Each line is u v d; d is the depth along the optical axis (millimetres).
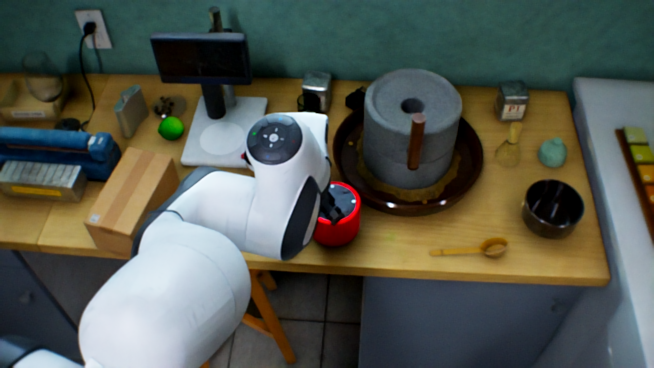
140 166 1241
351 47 1464
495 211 1269
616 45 1374
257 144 724
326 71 1531
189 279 482
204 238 550
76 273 1703
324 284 2131
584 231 1227
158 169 1237
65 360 460
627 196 1219
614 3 1286
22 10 1450
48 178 1289
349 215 1182
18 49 1554
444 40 1420
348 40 1448
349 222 1181
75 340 1763
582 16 1323
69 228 1276
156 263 486
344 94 1508
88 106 1517
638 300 1067
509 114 1414
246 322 1883
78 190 1305
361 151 1356
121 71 1590
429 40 1424
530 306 1341
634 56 1392
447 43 1426
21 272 1446
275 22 1425
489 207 1276
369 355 1626
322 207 985
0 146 1354
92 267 1810
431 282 1290
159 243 534
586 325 1364
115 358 432
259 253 763
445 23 1381
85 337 444
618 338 1161
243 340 2004
